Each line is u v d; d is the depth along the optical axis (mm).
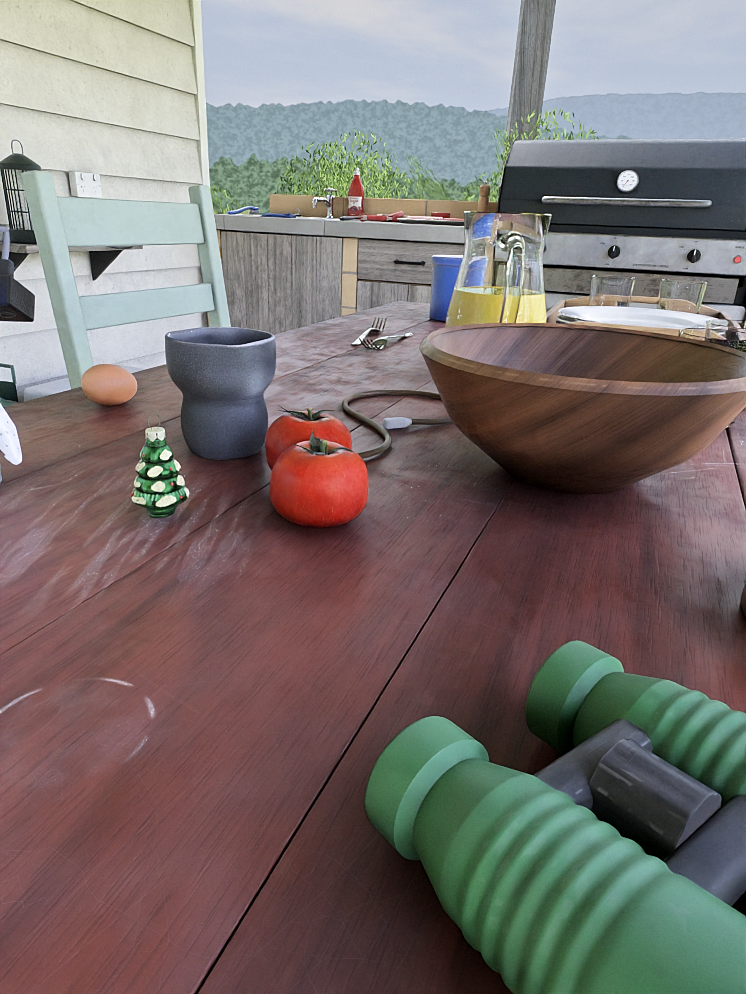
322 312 2993
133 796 247
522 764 269
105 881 216
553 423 458
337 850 229
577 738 252
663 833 190
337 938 202
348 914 209
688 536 472
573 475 501
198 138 3001
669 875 171
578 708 252
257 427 576
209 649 330
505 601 382
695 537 471
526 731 286
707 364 579
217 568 404
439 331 595
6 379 2319
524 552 439
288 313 3056
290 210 3512
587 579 409
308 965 195
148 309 1282
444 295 1365
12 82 2163
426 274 2768
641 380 625
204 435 562
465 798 197
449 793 202
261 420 579
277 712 290
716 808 199
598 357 648
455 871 187
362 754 270
